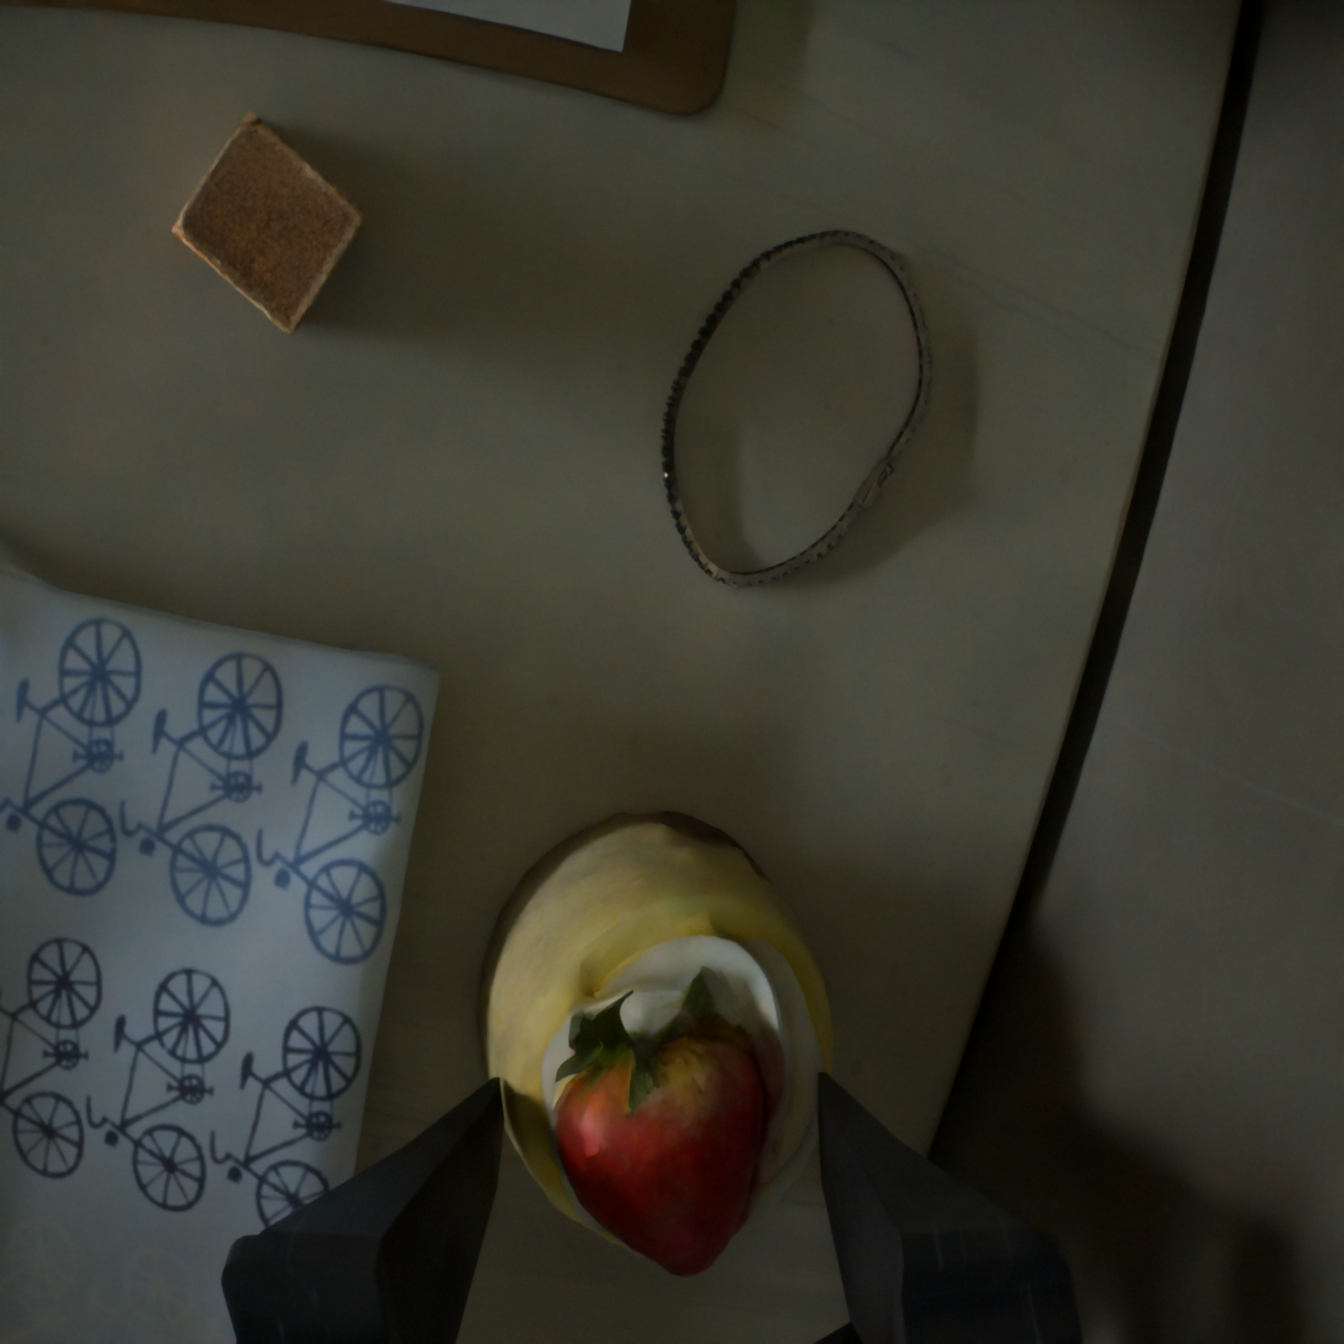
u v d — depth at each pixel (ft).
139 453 0.872
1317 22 0.897
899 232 0.949
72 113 0.797
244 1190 0.975
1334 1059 0.777
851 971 1.104
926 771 1.071
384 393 0.901
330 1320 0.716
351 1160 0.988
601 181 0.894
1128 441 1.035
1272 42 0.955
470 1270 0.872
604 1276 1.131
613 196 0.899
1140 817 1.026
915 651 1.041
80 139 0.804
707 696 1.012
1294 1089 0.807
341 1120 0.972
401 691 0.902
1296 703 0.870
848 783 1.058
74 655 0.835
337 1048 0.957
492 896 1.016
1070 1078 1.051
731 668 1.011
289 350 0.878
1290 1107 0.807
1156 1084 0.948
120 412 0.862
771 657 1.015
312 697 0.887
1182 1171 0.899
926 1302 0.677
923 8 0.906
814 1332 1.201
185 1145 0.959
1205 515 0.999
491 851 1.006
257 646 0.871
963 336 0.981
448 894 1.008
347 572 0.928
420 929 1.010
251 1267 0.704
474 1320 1.114
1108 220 0.981
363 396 0.898
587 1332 1.143
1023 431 1.013
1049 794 1.154
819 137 0.918
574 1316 1.135
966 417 0.999
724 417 0.959
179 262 0.844
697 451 0.961
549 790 1.004
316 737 0.897
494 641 0.965
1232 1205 0.841
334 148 0.848
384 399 0.902
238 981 0.936
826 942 1.091
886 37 0.906
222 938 0.928
